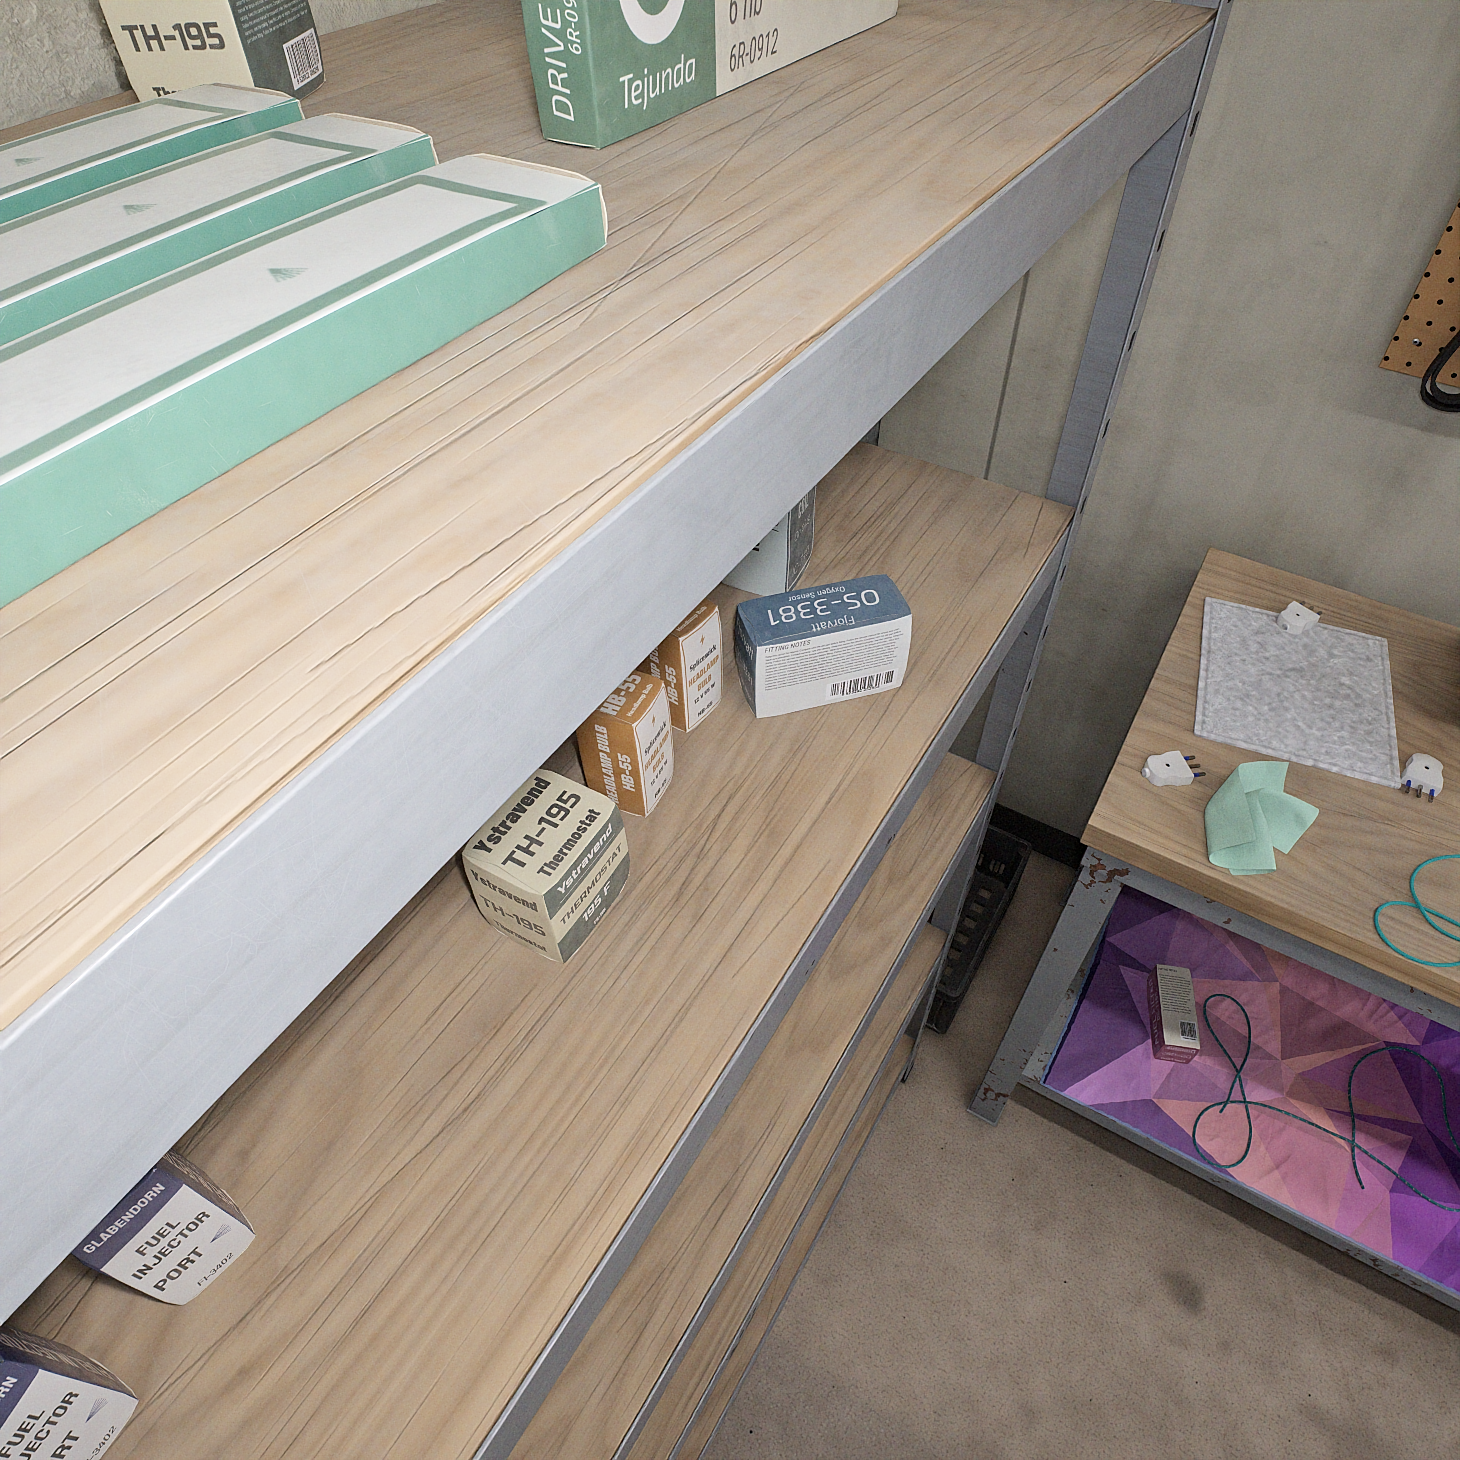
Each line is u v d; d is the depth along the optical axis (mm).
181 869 148
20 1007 132
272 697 170
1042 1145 1690
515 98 433
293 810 160
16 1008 131
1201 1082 1542
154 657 178
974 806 1106
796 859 602
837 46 496
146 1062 152
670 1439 1003
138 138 327
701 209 332
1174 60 505
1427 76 967
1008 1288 1535
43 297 240
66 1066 138
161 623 184
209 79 399
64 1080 139
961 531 833
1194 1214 1607
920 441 1602
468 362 256
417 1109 496
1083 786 1920
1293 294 1170
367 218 268
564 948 540
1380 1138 1474
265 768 159
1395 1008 1623
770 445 263
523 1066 512
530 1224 458
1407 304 1110
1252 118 1075
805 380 266
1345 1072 1548
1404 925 970
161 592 191
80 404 197
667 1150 482
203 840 150
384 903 192
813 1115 876
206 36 387
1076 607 1651
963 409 1520
